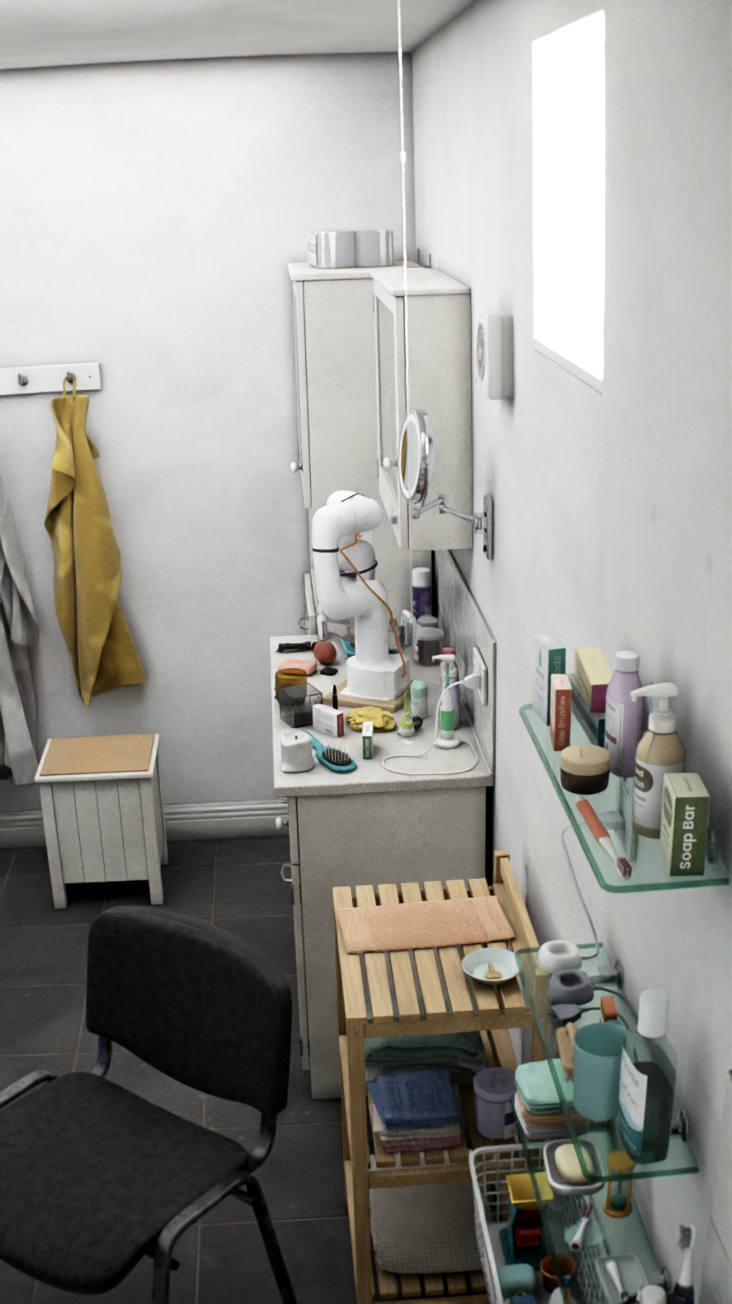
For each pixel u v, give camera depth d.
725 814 1.431
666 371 1.560
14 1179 2.383
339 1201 2.975
